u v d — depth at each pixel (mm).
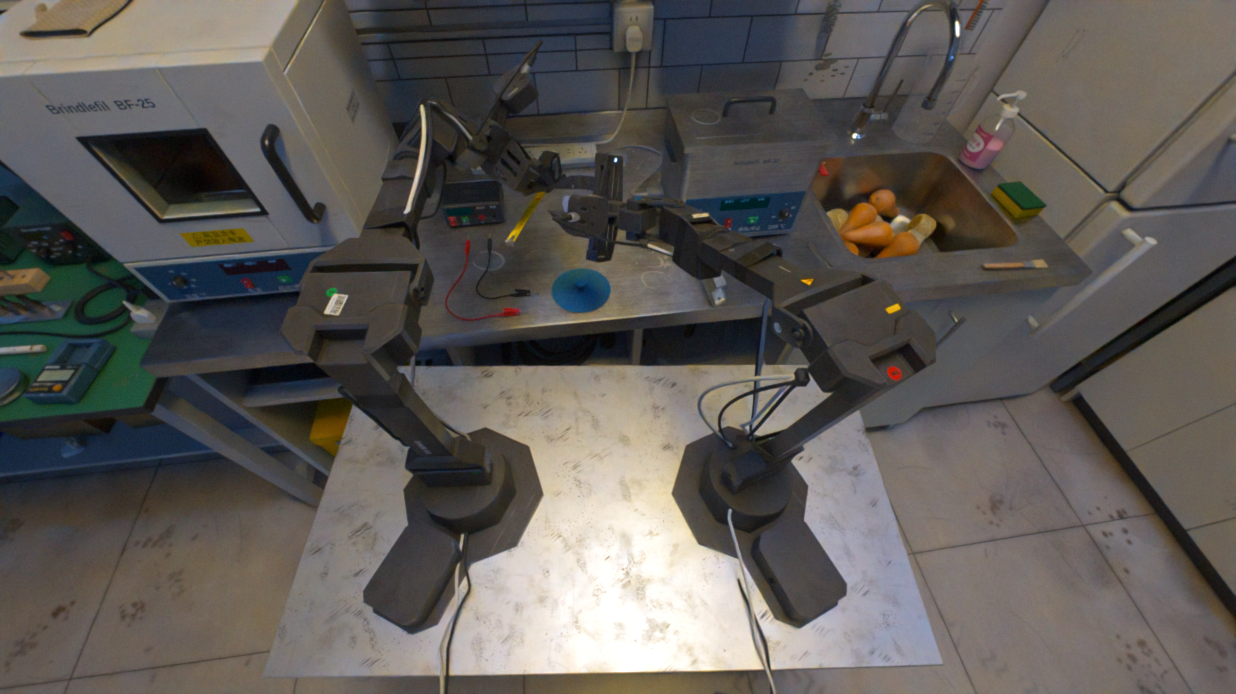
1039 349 1437
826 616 656
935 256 992
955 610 1369
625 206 654
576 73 1101
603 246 696
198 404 1306
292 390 1046
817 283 426
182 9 648
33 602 1333
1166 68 880
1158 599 1392
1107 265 1113
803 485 753
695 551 702
